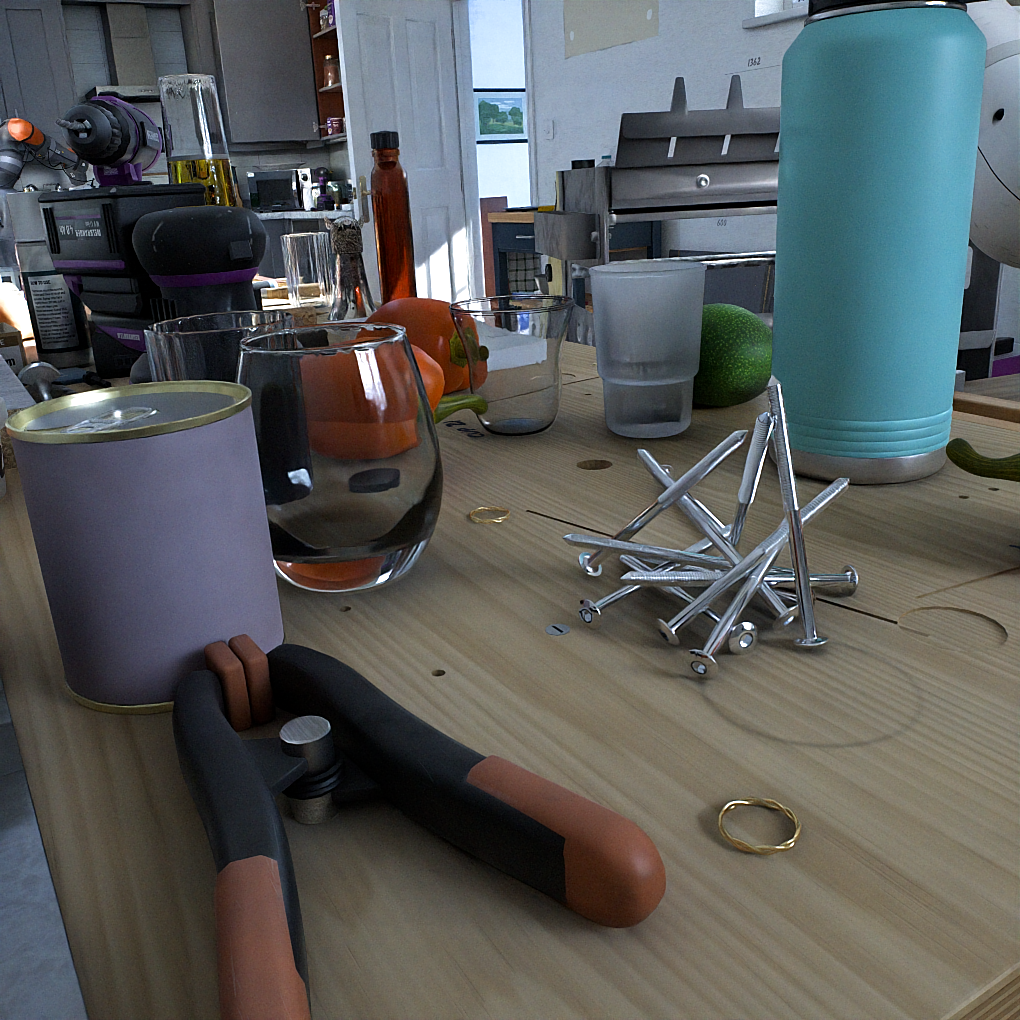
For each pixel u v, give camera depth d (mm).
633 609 350
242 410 297
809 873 214
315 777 235
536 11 4462
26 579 410
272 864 193
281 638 331
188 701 259
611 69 4083
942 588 353
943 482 469
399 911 210
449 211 5423
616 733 273
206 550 290
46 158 5528
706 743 265
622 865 191
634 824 199
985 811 231
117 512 275
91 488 272
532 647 326
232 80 5982
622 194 1362
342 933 204
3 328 975
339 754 243
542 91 4557
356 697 256
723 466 514
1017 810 230
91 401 327
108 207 667
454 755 227
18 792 252
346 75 4693
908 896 205
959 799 236
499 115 7663
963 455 382
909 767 249
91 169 6282
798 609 313
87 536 277
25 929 203
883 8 406
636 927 201
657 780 250
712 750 262
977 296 1561
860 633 323
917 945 192
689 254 3835
